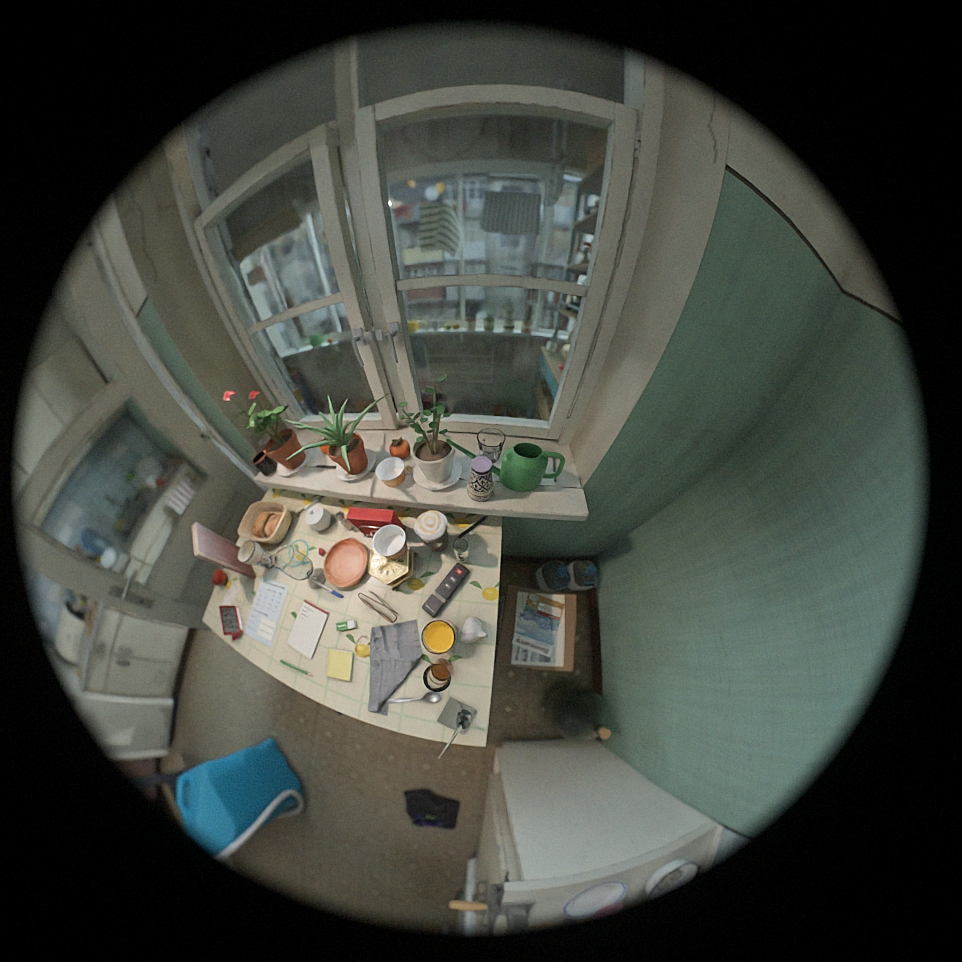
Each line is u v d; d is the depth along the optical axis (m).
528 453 0.585
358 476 0.612
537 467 0.507
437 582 0.539
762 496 0.262
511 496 0.578
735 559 0.315
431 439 0.595
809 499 0.139
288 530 0.623
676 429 0.366
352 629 0.445
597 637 0.890
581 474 0.601
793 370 0.145
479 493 0.541
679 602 0.472
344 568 0.544
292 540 0.600
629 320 0.328
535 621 0.697
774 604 0.173
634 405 0.349
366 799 0.348
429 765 0.536
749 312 0.135
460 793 0.430
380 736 0.620
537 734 0.638
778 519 0.212
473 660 0.412
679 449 0.408
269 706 0.588
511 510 0.551
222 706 0.461
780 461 0.215
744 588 0.266
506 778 0.364
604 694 0.659
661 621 0.523
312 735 0.547
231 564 0.419
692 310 0.183
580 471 0.610
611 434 0.440
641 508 0.649
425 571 0.559
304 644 0.396
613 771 0.299
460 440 0.729
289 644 0.387
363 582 0.531
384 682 0.362
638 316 0.296
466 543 0.510
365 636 0.437
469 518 0.667
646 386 0.310
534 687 0.807
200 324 0.291
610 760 0.366
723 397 0.270
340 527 0.641
